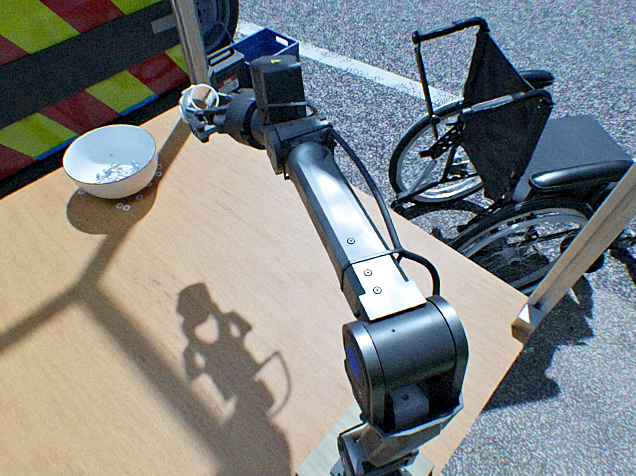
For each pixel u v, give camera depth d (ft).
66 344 2.599
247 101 1.919
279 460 2.227
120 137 3.447
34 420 2.333
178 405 2.389
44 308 2.745
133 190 3.170
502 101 3.596
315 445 2.273
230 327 2.680
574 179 4.221
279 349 2.596
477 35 4.515
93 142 3.374
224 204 3.304
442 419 1.132
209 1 8.582
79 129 5.276
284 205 3.305
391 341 1.044
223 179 3.468
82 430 2.305
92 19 4.727
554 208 4.530
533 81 5.287
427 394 1.206
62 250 3.023
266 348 2.599
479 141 5.061
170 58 5.724
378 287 1.144
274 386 2.460
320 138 1.578
